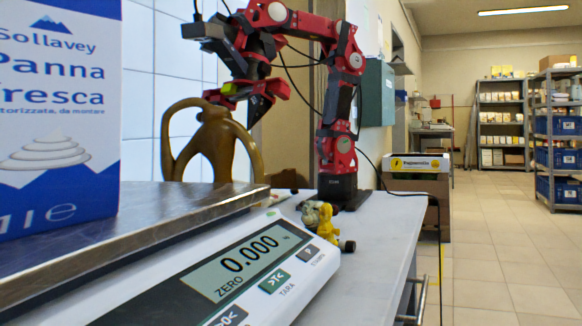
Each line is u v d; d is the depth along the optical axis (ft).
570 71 13.112
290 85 9.600
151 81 2.562
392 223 1.967
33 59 0.873
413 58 19.876
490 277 7.322
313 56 7.267
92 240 0.782
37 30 0.881
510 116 23.690
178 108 1.724
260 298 0.912
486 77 22.785
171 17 2.754
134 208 1.042
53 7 0.900
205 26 1.649
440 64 24.682
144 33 2.518
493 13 19.594
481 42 24.202
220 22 1.963
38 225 0.878
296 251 1.184
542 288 6.852
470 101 24.211
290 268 1.083
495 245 9.170
